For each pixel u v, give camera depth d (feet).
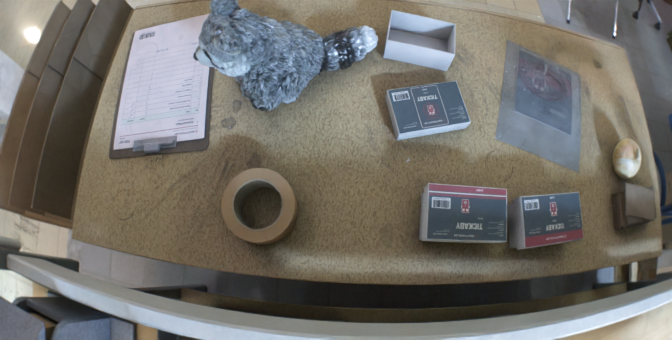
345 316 3.271
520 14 5.525
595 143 1.946
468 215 1.617
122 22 3.077
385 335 1.126
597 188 1.847
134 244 1.771
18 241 1.282
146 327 1.387
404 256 1.760
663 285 1.198
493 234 1.584
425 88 1.954
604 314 1.057
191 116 1.995
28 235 4.260
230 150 1.945
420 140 1.955
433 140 1.955
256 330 1.102
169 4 2.327
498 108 2.019
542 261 1.722
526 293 4.050
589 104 2.040
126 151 1.939
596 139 1.955
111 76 2.130
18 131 2.397
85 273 4.126
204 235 1.796
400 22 2.104
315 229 1.808
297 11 2.250
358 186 1.877
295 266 1.749
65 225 3.118
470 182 1.877
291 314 3.278
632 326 1.302
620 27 5.624
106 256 4.226
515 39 2.194
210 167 1.914
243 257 1.762
